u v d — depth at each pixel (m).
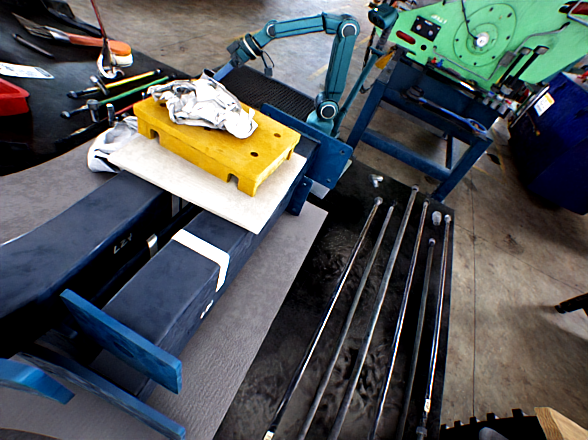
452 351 1.853
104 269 0.463
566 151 3.229
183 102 0.533
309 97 3.509
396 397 0.648
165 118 0.536
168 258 0.443
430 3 1.920
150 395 0.486
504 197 3.431
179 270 0.436
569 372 2.028
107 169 0.754
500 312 2.201
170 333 0.391
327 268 0.821
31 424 0.461
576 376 2.025
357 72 4.610
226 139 0.549
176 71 1.260
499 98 2.006
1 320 0.341
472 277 2.356
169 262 0.439
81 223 0.434
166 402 0.513
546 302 2.444
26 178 0.712
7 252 0.379
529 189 3.835
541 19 1.814
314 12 6.498
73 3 3.267
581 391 1.959
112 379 0.417
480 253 2.590
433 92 2.268
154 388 0.489
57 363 0.391
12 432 0.459
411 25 2.028
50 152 0.788
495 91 1.982
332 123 0.988
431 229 1.075
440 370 0.722
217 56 3.542
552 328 2.260
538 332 2.186
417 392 0.669
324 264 0.826
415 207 1.134
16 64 0.974
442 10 1.912
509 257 2.691
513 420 0.724
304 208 0.942
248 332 0.641
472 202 3.109
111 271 0.485
